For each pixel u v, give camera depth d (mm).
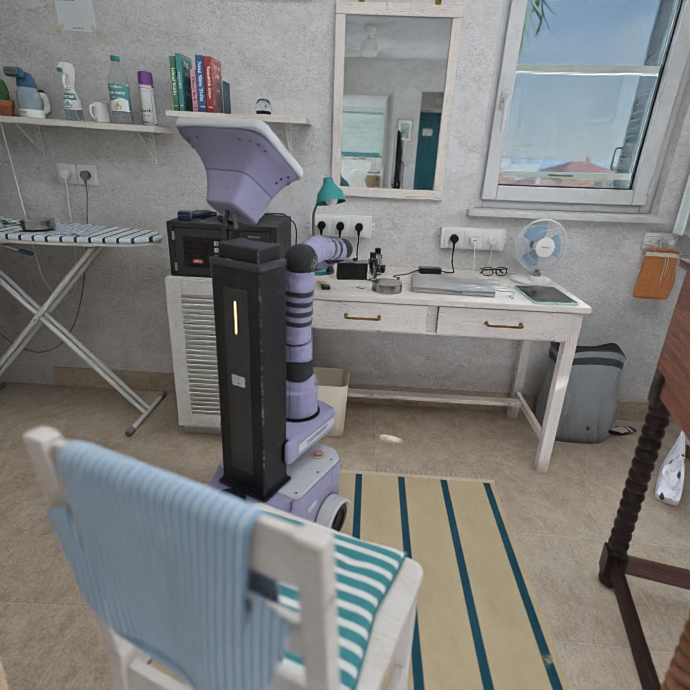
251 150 1308
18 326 2564
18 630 1365
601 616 1479
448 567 1609
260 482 1483
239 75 2086
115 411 2441
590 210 2270
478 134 2124
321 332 2496
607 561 1540
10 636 1349
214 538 518
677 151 2117
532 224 2251
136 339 2559
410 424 2443
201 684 629
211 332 2032
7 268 2451
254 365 1345
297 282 1451
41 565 1564
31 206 2333
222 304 1333
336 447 2226
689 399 1135
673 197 2184
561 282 2343
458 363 2523
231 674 589
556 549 1714
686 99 2073
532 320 1855
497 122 2134
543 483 2053
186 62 2000
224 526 508
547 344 2462
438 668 1300
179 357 2080
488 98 2073
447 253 2317
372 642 874
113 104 2009
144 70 2098
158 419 2387
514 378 2485
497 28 1983
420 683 1263
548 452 2079
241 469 1506
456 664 1313
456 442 2310
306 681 589
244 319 1307
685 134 2093
